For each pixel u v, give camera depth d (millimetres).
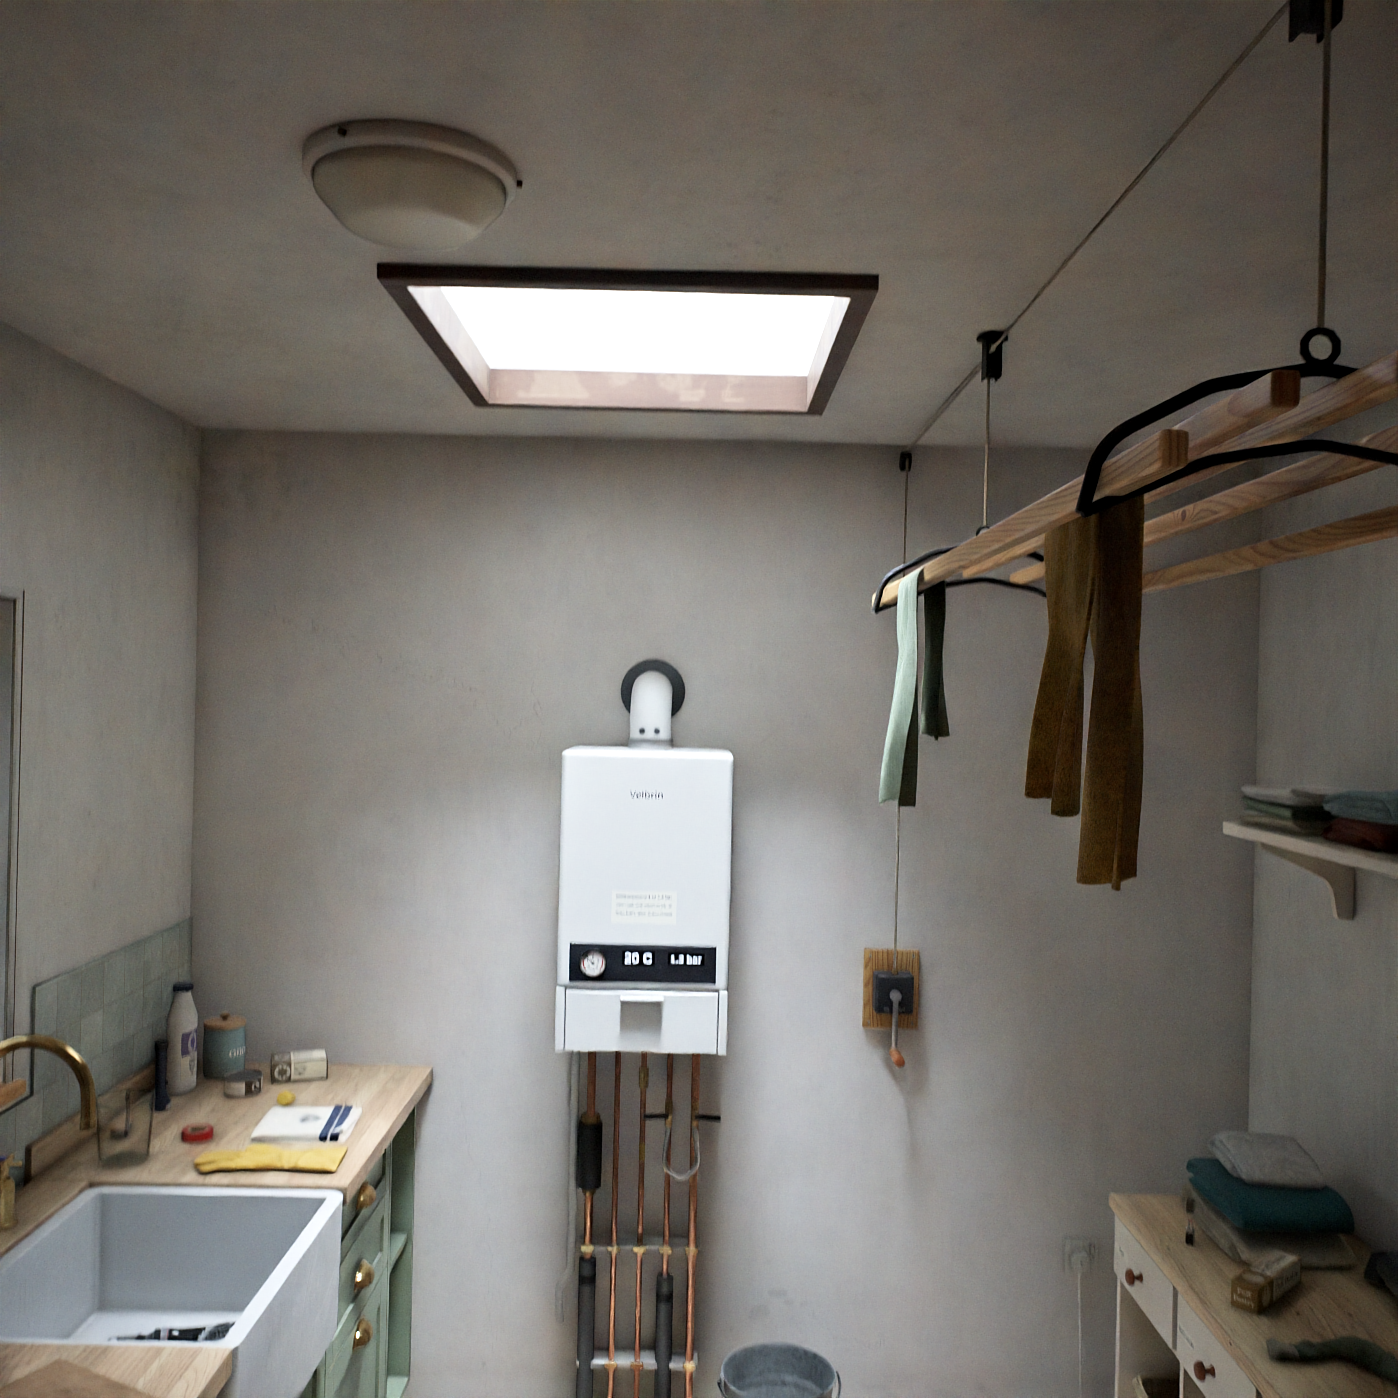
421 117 1447
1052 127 1439
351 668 3232
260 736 3229
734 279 1950
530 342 2781
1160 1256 2579
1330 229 1722
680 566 3237
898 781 1925
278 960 3231
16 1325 2115
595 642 3236
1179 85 1335
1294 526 3065
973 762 3240
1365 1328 2291
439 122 1459
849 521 3241
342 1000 3232
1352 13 1190
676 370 2783
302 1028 3232
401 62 1322
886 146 1499
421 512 3232
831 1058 3239
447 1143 3234
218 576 3230
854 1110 3240
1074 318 2148
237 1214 2403
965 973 3241
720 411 2798
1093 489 1050
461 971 3233
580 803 2941
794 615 3239
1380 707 2663
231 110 1439
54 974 2546
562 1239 3236
